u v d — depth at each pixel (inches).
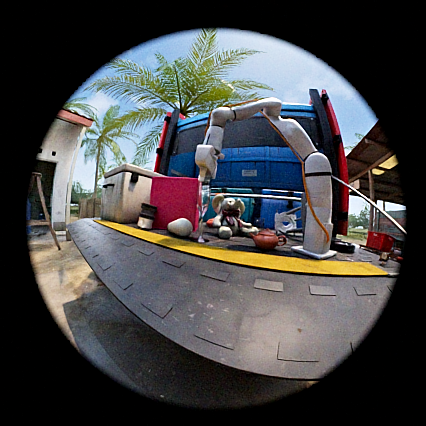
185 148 57.42
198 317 5.69
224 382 13.52
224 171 77.70
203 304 6.57
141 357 16.24
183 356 19.48
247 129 45.78
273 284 7.63
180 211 26.43
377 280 4.82
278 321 5.00
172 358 18.32
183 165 74.57
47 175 105.85
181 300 6.79
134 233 17.54
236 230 25.39
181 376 14.10
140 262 10.31
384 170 57.88
